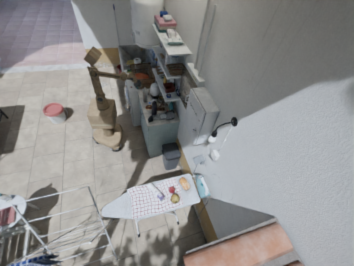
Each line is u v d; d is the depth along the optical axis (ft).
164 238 7.825
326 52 2.227
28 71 13.579
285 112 2.936
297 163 2.896
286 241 3.176
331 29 2.135
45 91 12.488
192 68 5.688
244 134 4.048
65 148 9.958
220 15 4.097
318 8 2.224
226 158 4.992
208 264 3.080
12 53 14.726
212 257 3.139
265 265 3.131
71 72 14.093
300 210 3.002
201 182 6.317
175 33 6.203
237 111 4.140
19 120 10.754
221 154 5.220
